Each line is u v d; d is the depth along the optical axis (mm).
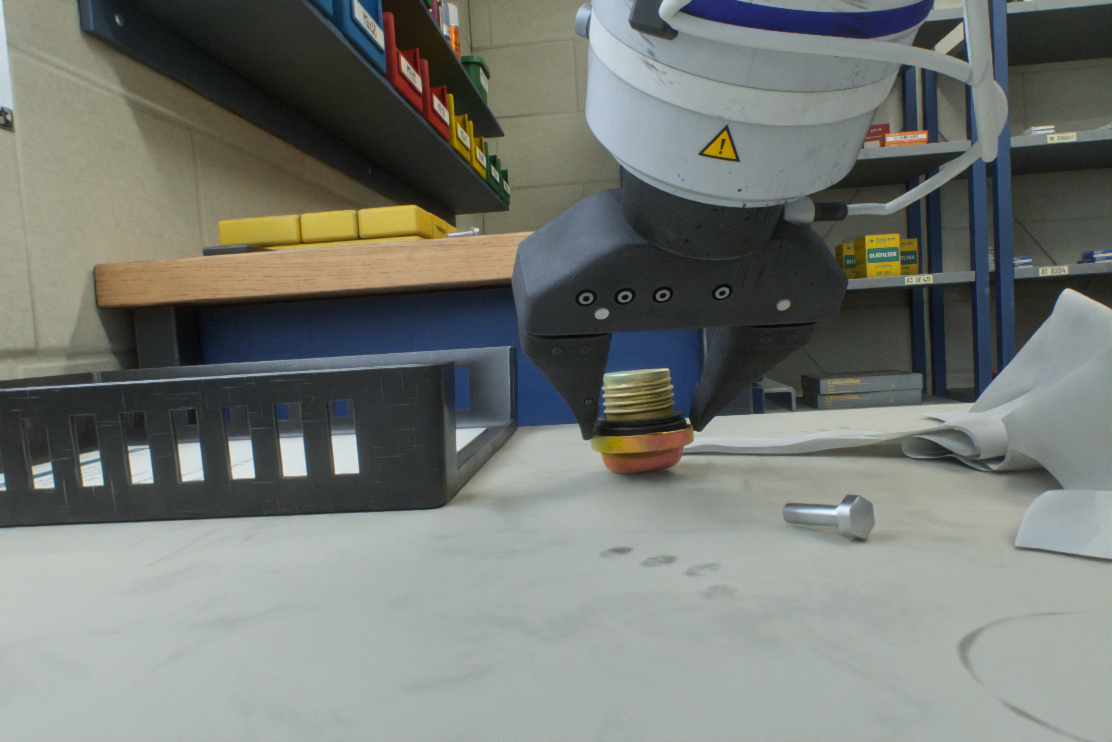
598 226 283
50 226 637
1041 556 226
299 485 338
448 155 1453
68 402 343
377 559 266
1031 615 184
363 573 251
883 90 220
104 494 346
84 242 677
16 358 597
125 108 745
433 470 333
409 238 757
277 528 320
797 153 221
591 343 312
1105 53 2464
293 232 766
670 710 150
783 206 291
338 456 469
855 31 193
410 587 234
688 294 292
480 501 346
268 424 336
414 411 330
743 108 208
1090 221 2558
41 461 541
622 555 252
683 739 140
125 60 750
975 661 163
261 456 338
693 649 177
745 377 349
